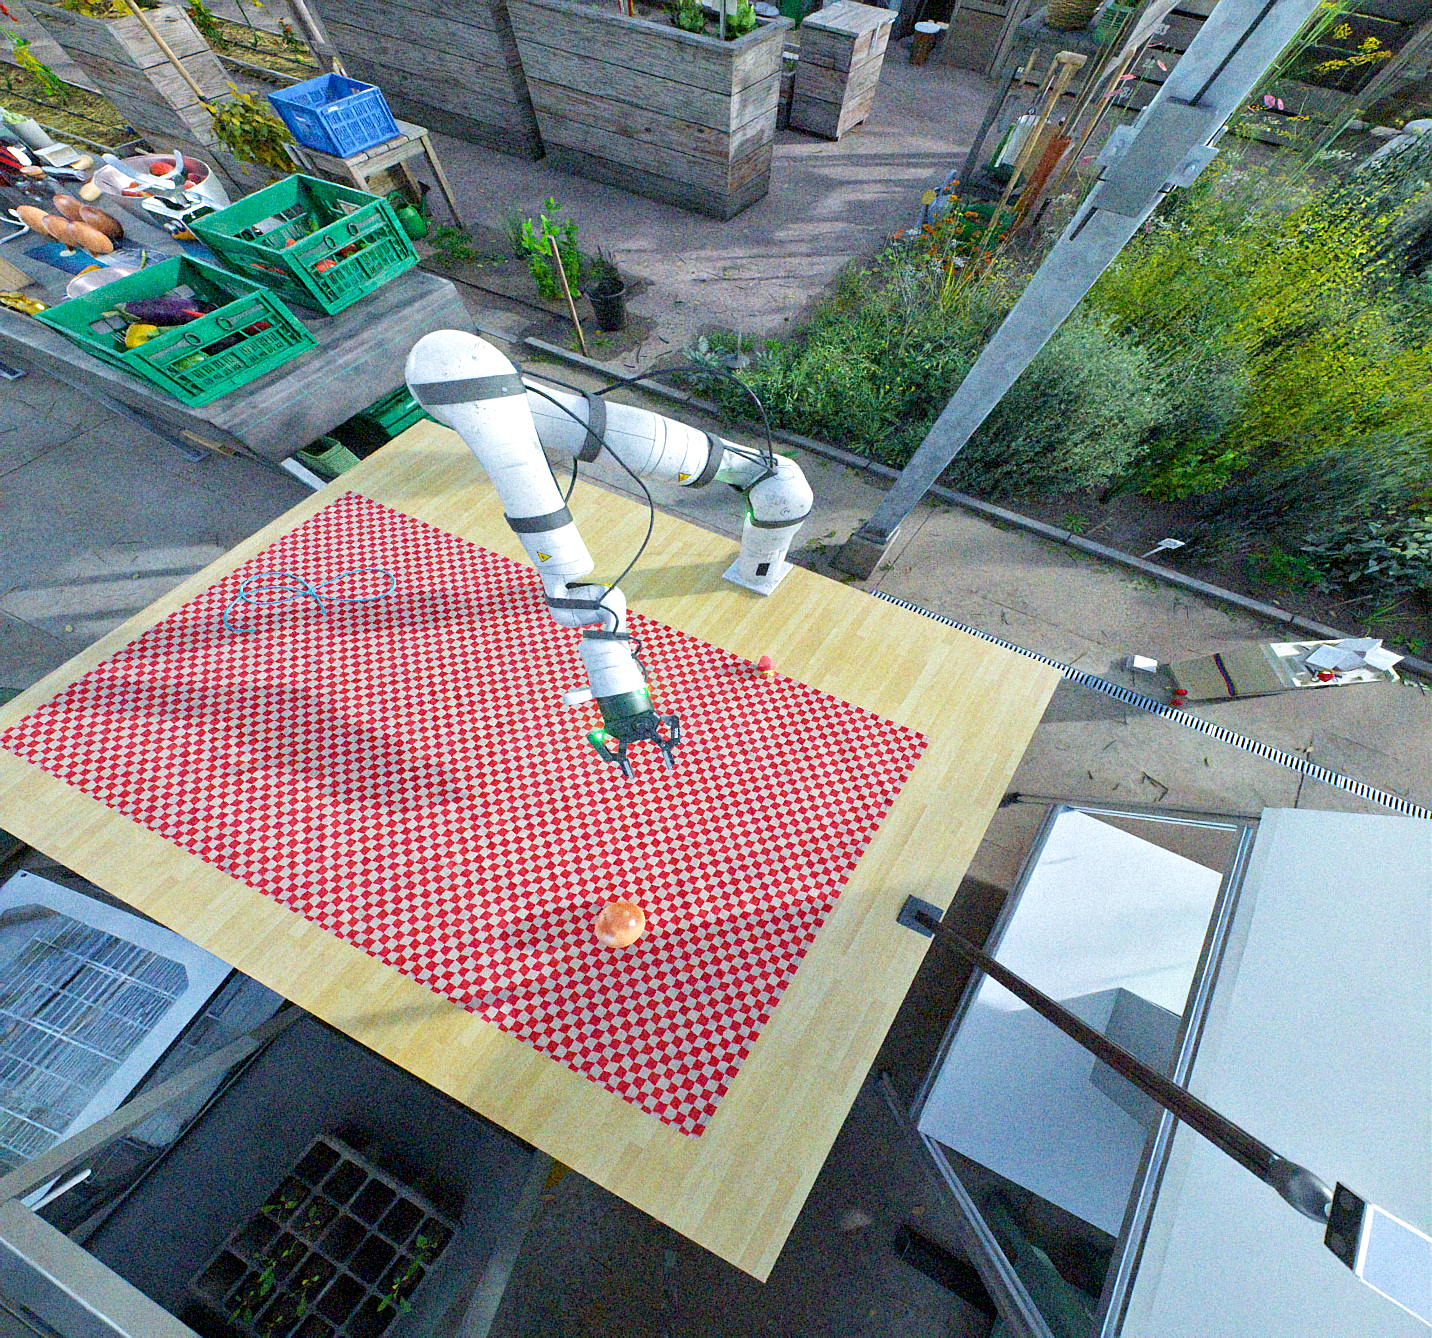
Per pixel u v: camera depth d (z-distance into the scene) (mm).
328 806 756
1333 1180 544
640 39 2249
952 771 823
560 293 2407
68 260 1276
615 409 486
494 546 961
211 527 1850
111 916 964
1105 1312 636
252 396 1113
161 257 1298
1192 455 2028
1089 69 2203
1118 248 709
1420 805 1631
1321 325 2305
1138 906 1256
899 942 718
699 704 849
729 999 679
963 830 785
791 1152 618
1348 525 1908
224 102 2372
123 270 1153
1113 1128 1073
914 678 888
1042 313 826
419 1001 663
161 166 1280
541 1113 622
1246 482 1967
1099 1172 1042
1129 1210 681
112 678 820
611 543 976
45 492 1878
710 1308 1092
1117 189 628
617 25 2231
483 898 715
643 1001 674
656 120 2516
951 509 2050
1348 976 640
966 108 3575
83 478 1913
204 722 798
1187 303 2052
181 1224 717
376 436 1648
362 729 805
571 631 894
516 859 738
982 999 1158
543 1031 655
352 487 1002
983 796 809
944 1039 1159
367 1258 689
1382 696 1789
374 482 1010
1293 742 1701
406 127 2273
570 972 683
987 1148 1049
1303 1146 578
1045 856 1294
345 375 1242
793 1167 612
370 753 790
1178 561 1952
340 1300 671
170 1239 711
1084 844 1311
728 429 2175
